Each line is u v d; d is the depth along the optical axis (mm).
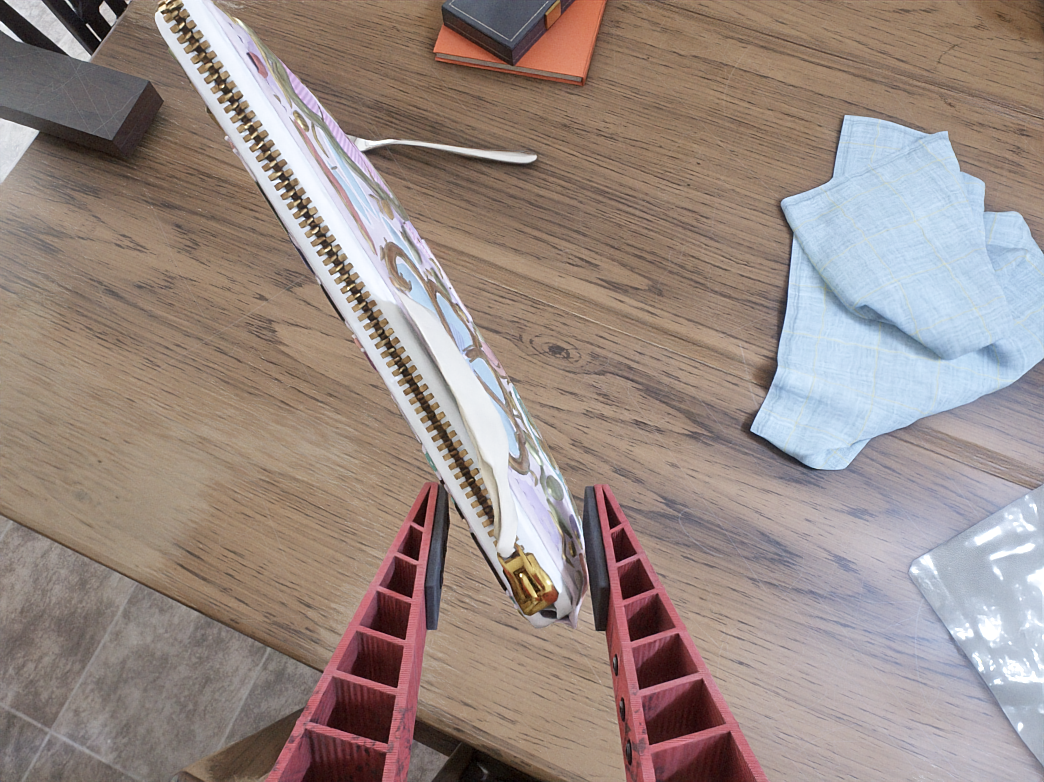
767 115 638
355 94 661
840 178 610
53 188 644
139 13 699
